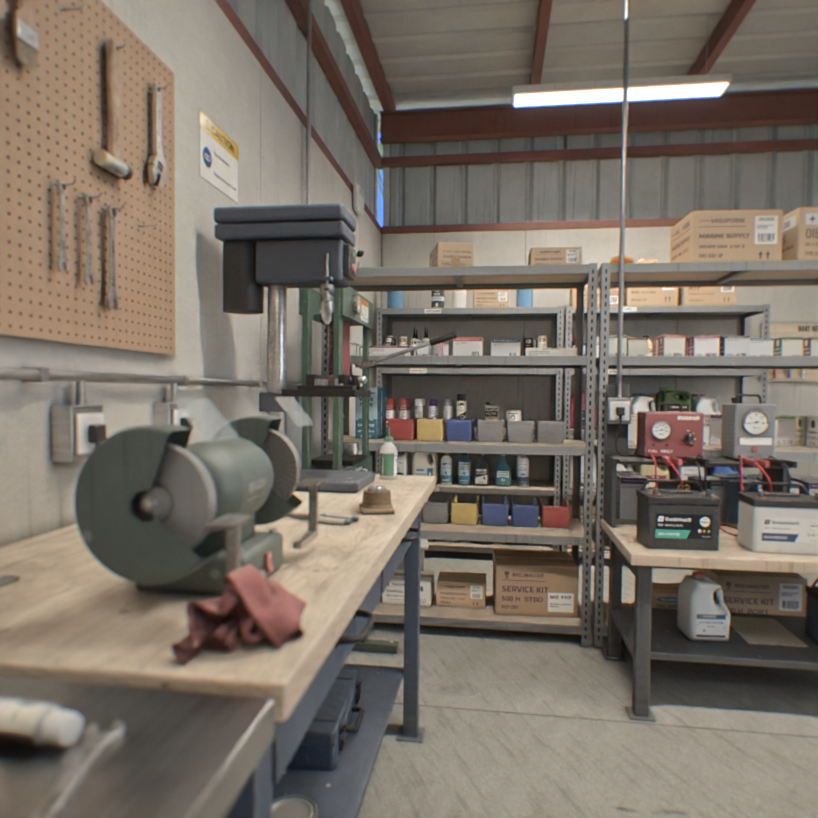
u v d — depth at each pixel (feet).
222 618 2.355
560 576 9.765
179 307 5.768
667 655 7.492
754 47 13.018
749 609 9.365
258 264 6.032
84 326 4.322
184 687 2.050
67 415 4.099
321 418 9.887
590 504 9.349
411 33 12.634
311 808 4.044
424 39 12.851
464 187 15.748
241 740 1.678
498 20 12.164
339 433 7.470
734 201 14.868
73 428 4.119
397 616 9.833
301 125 9.262
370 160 15.548
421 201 15.827
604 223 15.007
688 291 13.587
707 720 7.342
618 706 7.650
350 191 12.394
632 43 13.016
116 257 4.674
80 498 2.500
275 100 8.170
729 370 13.357
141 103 4.971
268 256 6.015
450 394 15.656
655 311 13.528
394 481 6.581
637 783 6.138
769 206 14.764
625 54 8.845
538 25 11.672
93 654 2.211
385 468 6.697
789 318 14.491
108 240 4.575
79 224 4.255
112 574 3.171
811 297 14.410
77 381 4.222
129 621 2.530
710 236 9.233
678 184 14.951
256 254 6.037
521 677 8.406
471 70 14.059
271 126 8.040
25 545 3.740
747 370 13.307
